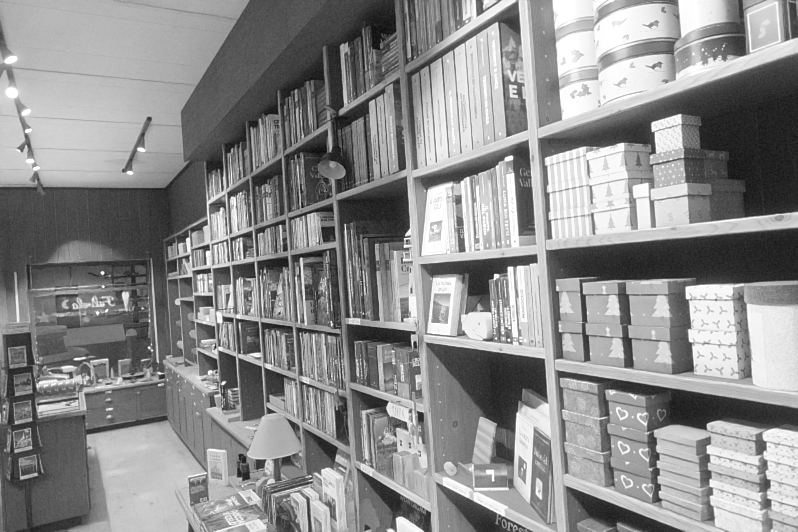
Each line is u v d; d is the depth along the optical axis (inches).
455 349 84.02
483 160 71.75
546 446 64.18
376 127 91.28
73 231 322.08
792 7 40.74
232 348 181.54
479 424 83.20
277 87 126.65
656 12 49.61
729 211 51.00
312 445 128.08
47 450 178.92
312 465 127.87
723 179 50.50
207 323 218.19
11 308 306.09
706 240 56.51
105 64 150.28
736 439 44.48
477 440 82.75
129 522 182.18
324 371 116.01
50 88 164.98
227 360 197.73
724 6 44.64
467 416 84.52
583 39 57.35
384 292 91.34
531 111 60.22
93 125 204.81
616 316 53.06
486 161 72.60
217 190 186.67
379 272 91.21
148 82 164.75
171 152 254.73
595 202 54.52
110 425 303.47
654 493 51.24
